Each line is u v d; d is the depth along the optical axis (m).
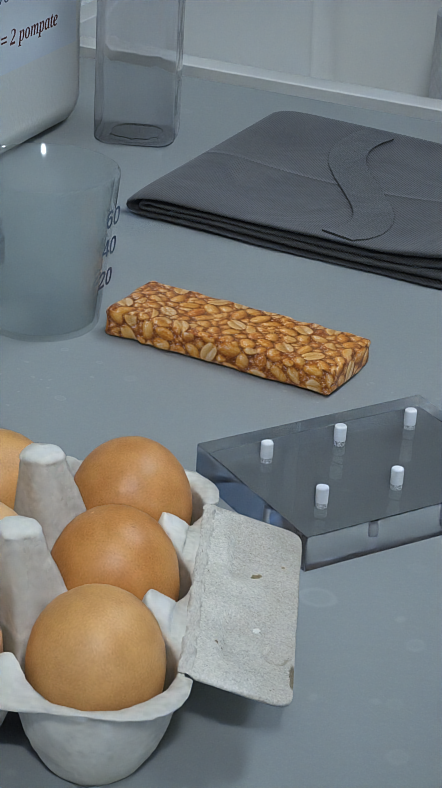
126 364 0.843
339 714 0.610
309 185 1.049
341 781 0.578
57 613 0.553
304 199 1.029
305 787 0.575
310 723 0.605
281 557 0.641
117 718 0.539
